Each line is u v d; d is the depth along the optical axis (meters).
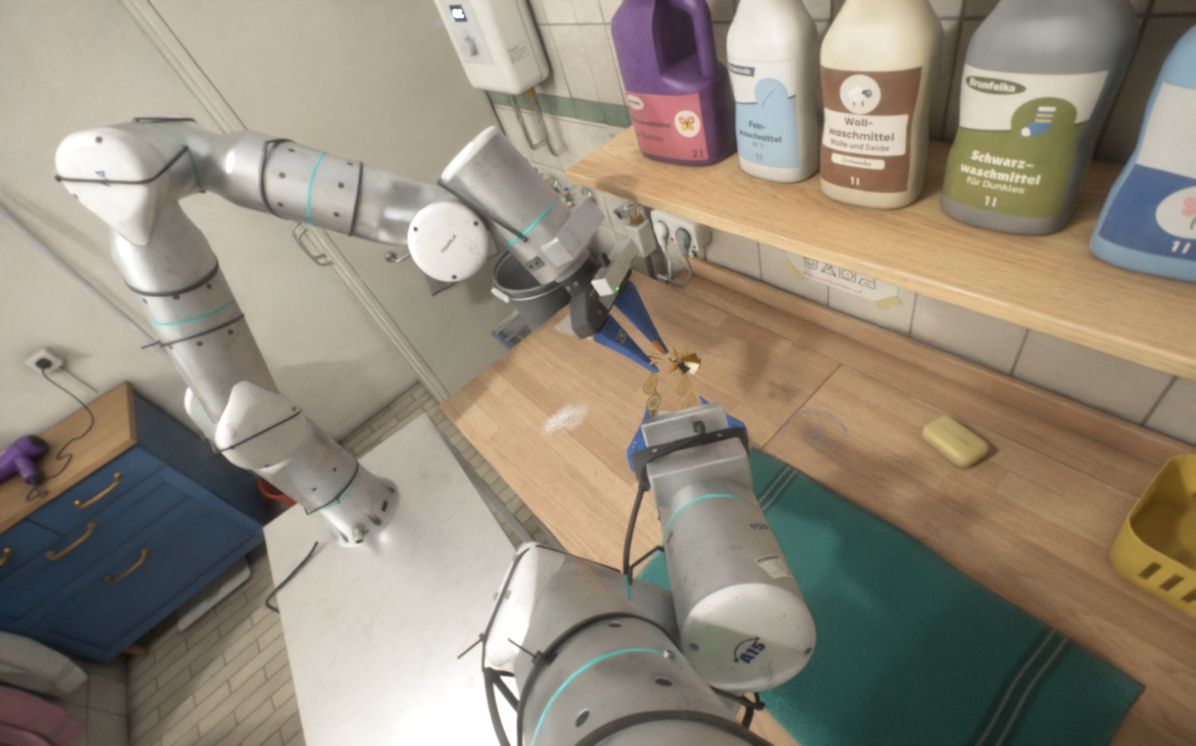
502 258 1.579
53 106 1.569
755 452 0.884
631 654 0.270
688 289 1.227
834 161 0.602
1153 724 0.546
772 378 0.984
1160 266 0.434
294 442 0.855
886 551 0.724
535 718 0.271
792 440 0.885
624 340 0.764
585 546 0.862
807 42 0.574
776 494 0.825
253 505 2.154
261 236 2.039
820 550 0.751
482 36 1.105
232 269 2.023
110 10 1.562
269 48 1.160
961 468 0.775
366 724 0.840
